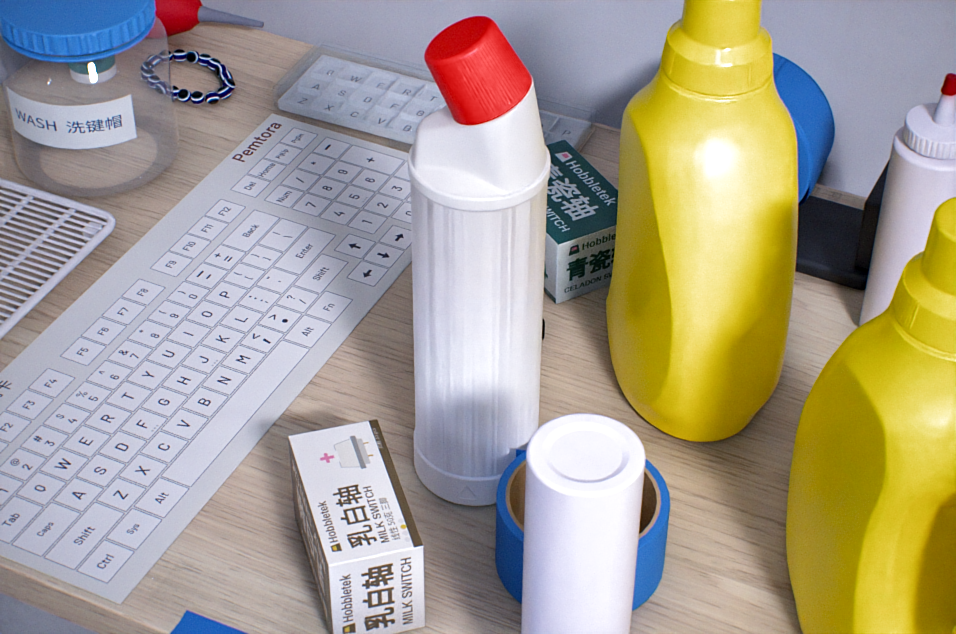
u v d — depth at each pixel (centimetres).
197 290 115.1
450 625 94.6
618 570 79.9
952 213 77.1
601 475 77.2
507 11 132.3
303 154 126.6
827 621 89.9
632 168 98.1
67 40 114.8
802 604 92.8
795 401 107.9
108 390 107.9
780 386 108.9
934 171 102.2
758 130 94.4
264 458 103.8
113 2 117.7
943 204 77.6
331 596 90.8
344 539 90.6
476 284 90.8
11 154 126.3
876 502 82.2
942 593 86.8
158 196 122.8
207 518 100.2
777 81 113.1
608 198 115.1
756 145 94.4
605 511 76.9
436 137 88.0
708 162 94.1
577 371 109.8
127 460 103.5
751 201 94.7
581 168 117.6
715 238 94.9
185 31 136.6
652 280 98.4
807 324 113.3
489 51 84.7
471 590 96.4
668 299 97.1
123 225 120.3
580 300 114.9
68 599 96.4
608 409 107.2
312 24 141.4
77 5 117.4
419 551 90.6
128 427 105.5
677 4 125.6
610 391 108.4
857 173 127.1
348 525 91.3
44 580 96.7
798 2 121.3
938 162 102.4
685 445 105.0
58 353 110.4
